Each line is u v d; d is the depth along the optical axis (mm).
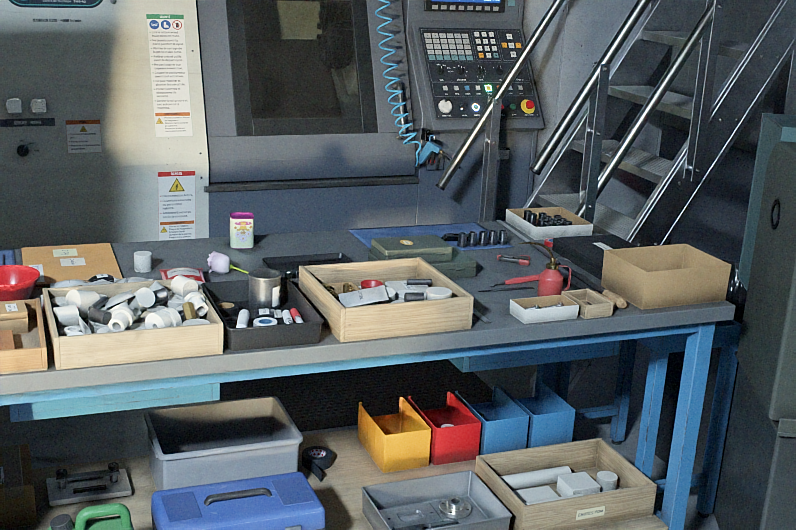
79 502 2903
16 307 2311
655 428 3181
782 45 3860
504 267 2948
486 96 4627
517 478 3067
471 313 2470
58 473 2902
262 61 5190
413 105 4631
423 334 2434
